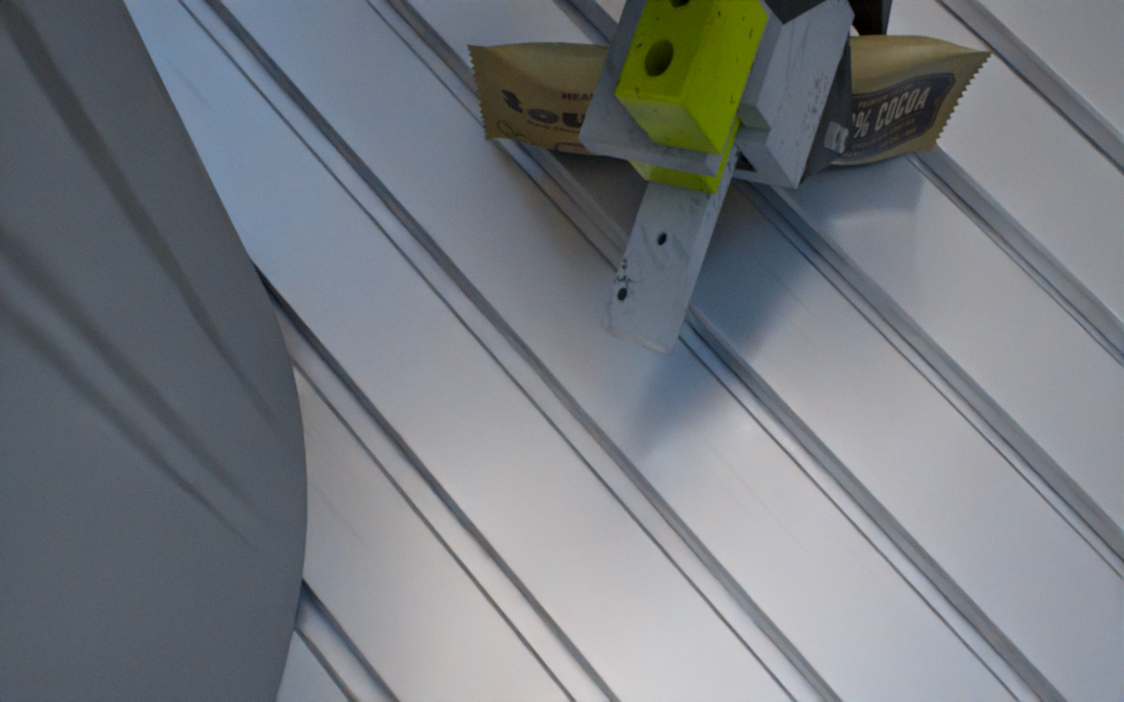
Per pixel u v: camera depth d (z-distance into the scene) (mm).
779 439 386
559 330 385
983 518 366
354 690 367
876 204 395
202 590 266
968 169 398
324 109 409
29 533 179
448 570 364
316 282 391
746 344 383
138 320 214
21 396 169
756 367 381
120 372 205
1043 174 397
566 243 394
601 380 380
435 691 355
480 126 406
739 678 354
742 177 305
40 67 173
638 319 285
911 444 373
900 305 386
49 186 175
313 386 382
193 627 265
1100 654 354
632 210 396
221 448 270
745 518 367
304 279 392
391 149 404
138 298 214
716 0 249
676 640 357
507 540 367
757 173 298
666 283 283
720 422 376
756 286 388
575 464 373
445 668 356
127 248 209
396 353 384
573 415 390
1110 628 356
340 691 355
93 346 193
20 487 173
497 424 377
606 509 369
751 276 389
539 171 414
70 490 190
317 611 374
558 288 389
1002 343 381
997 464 371
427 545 367
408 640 359
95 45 203
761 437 374
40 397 175
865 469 371
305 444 376
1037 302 385
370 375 382
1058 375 378
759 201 410
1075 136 401
